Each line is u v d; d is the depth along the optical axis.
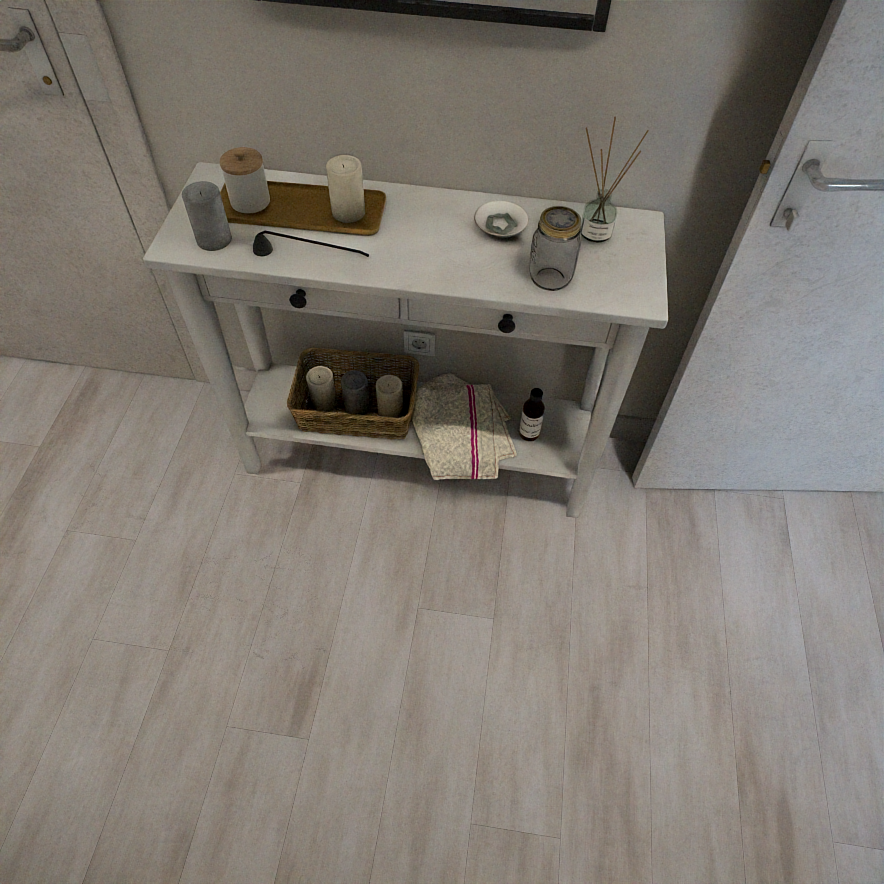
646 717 1.715
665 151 1.437
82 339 2.182
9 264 1.966
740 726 1.708
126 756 1.643
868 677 1.780
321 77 1.416
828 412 1.782
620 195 1.530
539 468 1.872
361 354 1.942
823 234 1.349
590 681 1.761
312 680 1.748
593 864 1.540
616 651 1.805
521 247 1.456
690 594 1.896
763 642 1.826
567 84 1.359
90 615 1.830
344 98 1.444
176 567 1.909
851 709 1.736
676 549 1.970
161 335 2.114
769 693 1.753
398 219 1.498
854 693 1.757
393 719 1.701
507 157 1.497
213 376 1.726
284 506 2.021
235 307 1.848
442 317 1.475
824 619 1.864
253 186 1.459
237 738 1.669
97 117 1.560
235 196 1.461
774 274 1.427
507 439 1.912
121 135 1.588
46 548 1.933
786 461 1.956
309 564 1.922
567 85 1.360
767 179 1.258
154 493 2.036
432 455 1.863
